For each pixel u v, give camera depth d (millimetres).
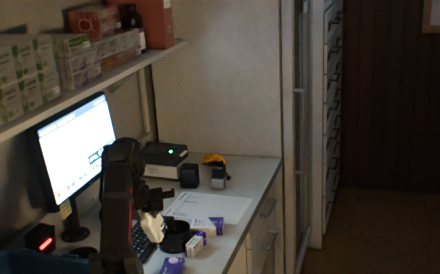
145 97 2520
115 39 1855
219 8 2340
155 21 2112
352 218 3750
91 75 1693
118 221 998
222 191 2157
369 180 4163
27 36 1460
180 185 2232
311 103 2961
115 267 989
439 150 3926
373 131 4023
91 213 2038
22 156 1728
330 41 3116
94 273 958
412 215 3744
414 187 4076
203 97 2509
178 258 1655
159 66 2521
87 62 1666
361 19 3773
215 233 1831
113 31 1898
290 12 2256
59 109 1462
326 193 3347
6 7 1621
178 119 2588
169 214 1996
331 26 3125
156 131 2713
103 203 1023
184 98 2540
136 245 1775
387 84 3874
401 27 3713
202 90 2498
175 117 2589
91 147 1793
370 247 3391
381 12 3718
